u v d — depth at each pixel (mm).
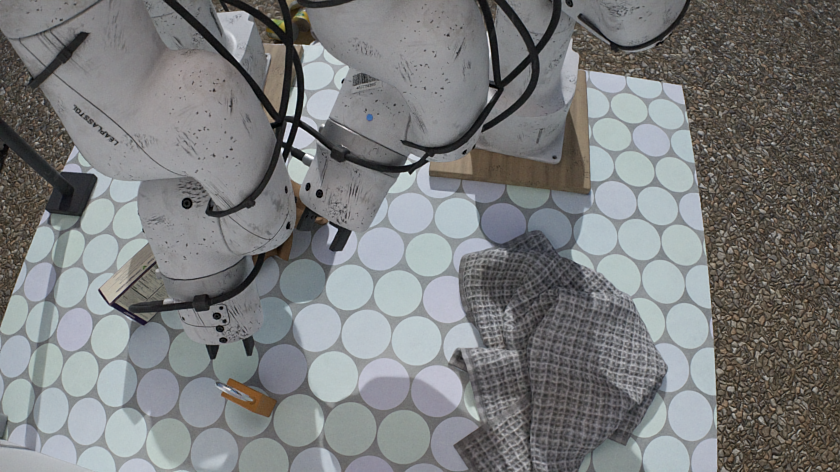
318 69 680
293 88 667
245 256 406
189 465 474
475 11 302
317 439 486
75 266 565
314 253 567
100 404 498
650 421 486
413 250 567
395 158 415
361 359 518
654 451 474
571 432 456
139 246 575
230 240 360
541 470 447
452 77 314
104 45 234
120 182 613
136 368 515
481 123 380
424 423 492
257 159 320
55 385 506
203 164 292
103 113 258
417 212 586
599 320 491
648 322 528
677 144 623
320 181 423
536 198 592
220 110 282
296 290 550
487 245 568
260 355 521
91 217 593
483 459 473
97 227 587
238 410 498
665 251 562
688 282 546
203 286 380
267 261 564
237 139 298
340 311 540
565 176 589
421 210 587
